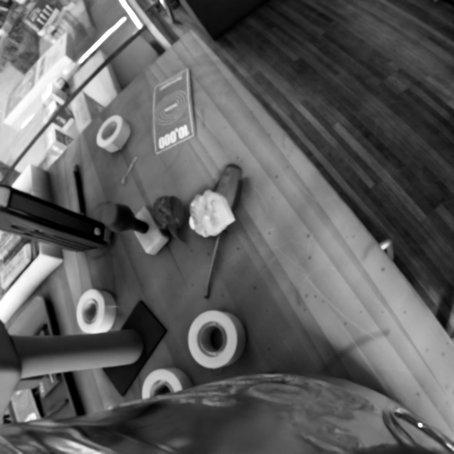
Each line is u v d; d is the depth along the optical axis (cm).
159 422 9.0
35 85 52.3
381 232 121.8
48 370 24.6
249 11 184.8
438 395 23.1
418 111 128.4
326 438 9.8
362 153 133.2
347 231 29.5
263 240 32.5
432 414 22.8
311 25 164.2
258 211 33.6
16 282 41.8
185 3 169.4
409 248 116.3
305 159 33.1
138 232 35.7
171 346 33.3
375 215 124.4
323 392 15.6
